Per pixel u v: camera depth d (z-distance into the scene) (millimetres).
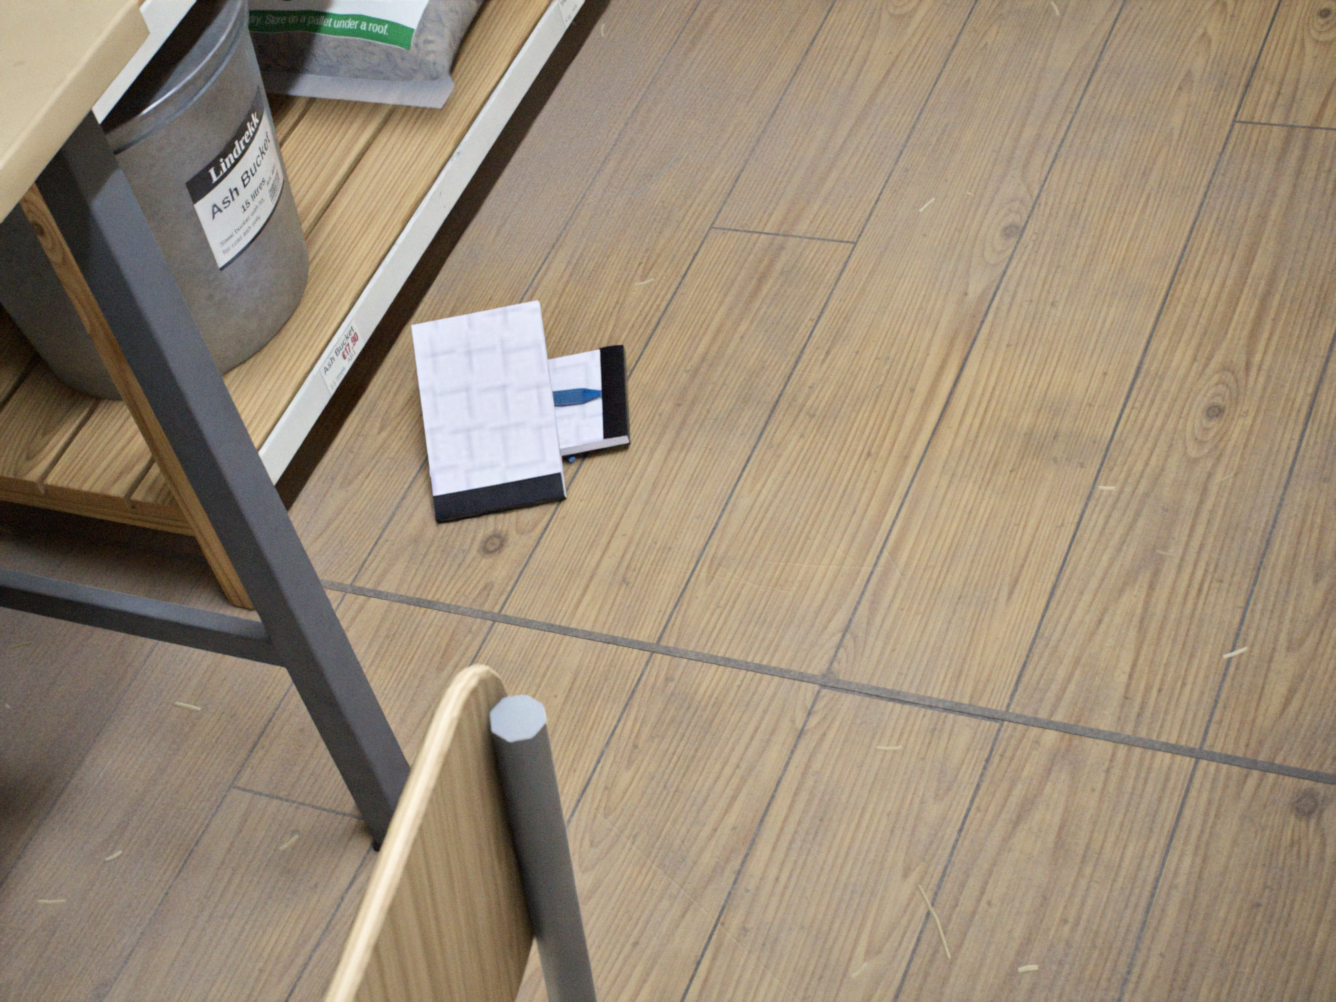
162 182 1916
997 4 2355
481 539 2041
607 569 1983
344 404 2199
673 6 2485
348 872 1840
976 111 2255
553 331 2195
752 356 2109
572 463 2075
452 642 1971
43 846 1933
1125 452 1929
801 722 1829
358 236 2163
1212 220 2081
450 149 2217
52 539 2174
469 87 2272
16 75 1315
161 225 1941
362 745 1738
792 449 2022
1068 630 1825
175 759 1960
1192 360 1978
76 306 1823
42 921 1881
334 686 1693
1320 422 1900
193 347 1494
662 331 2159
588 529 2018
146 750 1975
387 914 770
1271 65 2196
